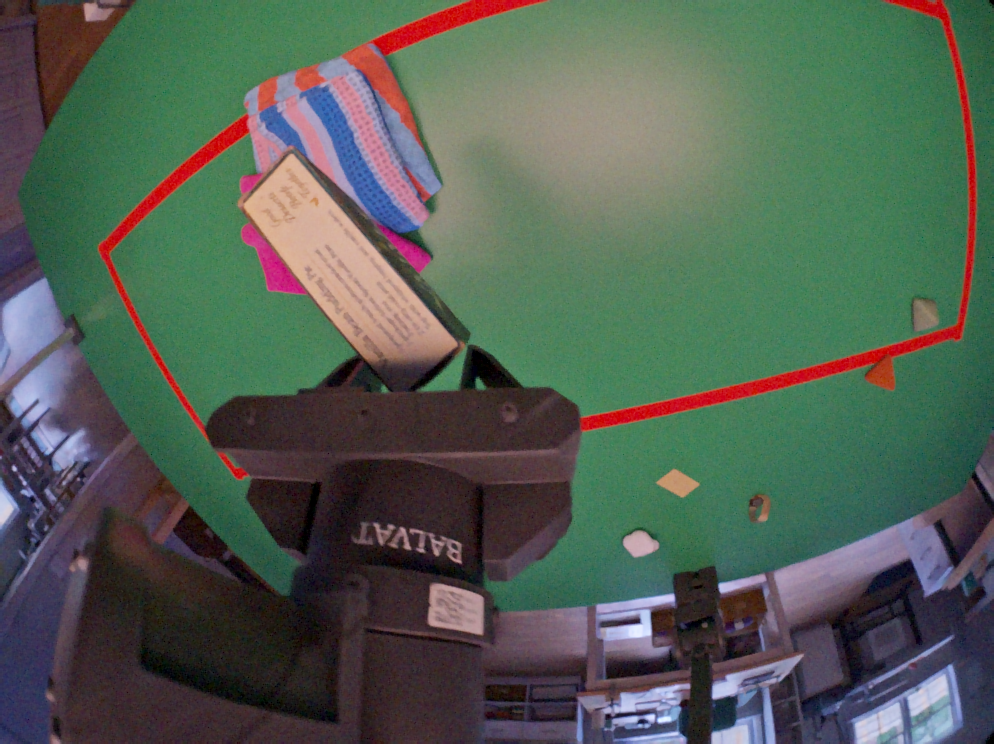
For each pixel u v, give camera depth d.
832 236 0.338
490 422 0.107
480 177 0.373
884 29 0.184
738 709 2.708
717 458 0.523
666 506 0.586
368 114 0.297
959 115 0.192
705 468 0.535
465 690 0.085
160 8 0.257
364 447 0.103
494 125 0.344
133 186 0.399
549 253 0.407
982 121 0.174
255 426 0.109
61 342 0.524
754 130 0.303
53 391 2.331
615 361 0.463
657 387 0.474
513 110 0.334
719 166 0.330
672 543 0.637
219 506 0.788
